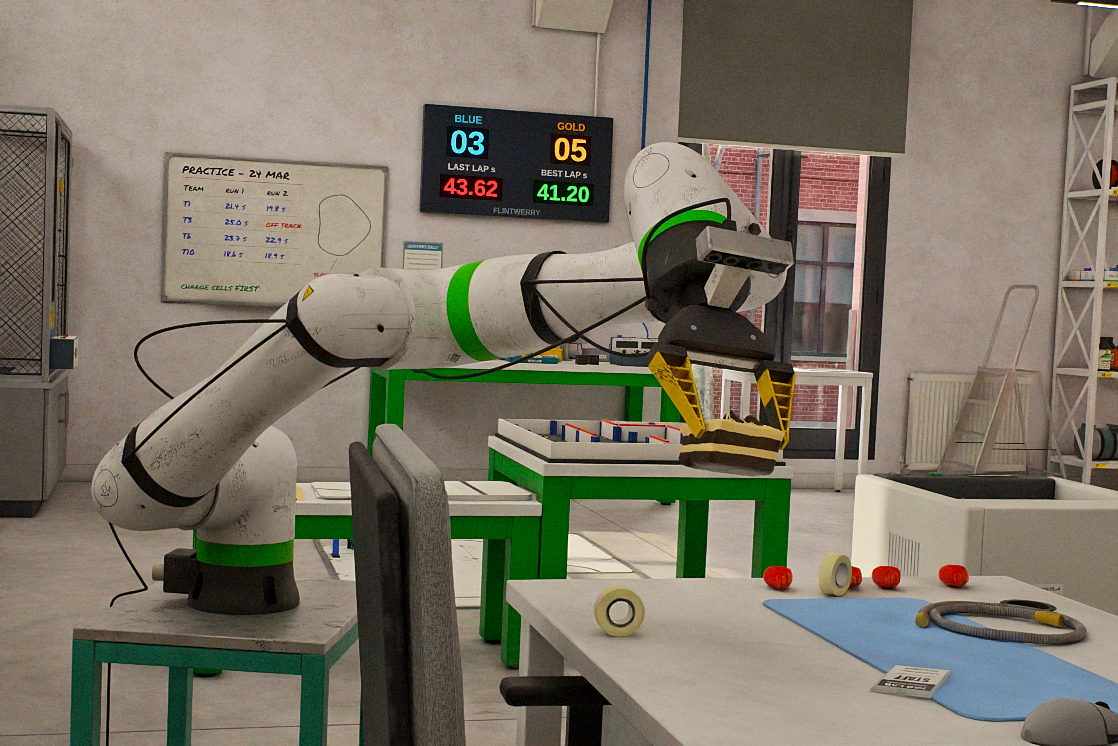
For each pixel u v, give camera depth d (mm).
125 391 7978
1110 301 9482
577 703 1708
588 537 6838
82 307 7892
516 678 1731
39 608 4917
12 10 7702
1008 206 9250
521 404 8542
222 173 8015
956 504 2253
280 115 8084
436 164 8258
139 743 3544
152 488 1851
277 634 1918
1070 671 1577
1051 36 9243
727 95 8626
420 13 8239
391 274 1771
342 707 3919
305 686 1889
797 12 8703
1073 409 9166
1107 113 8903
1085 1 7666
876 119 8875
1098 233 8958
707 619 1772
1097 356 8983
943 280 9171
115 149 7879
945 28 9056
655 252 1451
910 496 2389
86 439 7944
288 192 8111
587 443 4409
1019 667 1585
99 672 1931
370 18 8171
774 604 1861
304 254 8156
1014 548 2246
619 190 8602
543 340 1755
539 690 1698
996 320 9284
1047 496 2625
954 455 9164
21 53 7728
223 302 7998
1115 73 9237
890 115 8896
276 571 2052
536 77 8431
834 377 8492
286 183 8105
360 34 8163
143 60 7884
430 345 1788
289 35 8067
